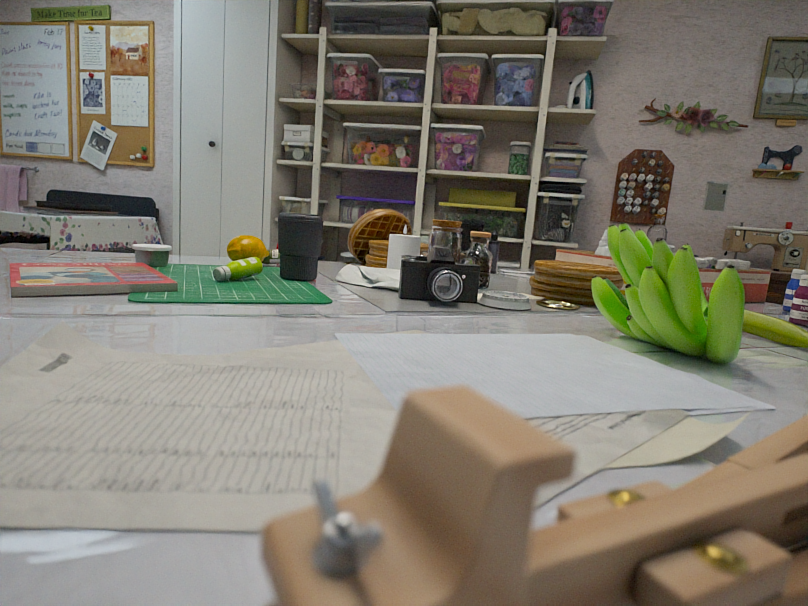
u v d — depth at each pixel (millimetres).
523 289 1192
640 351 679
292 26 2926
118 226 2986
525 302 908
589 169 2835
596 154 2817
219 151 2942
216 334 592
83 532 234
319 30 2772
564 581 162
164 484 276
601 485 316
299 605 118
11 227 2611
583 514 204
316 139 2804
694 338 638
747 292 1295
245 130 2888
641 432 399
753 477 228
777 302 2395
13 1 3481
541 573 156
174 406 378
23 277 764
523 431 137
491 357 577
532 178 2586
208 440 330
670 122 2674
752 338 834
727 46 2609
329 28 3038
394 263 1176
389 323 724
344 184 3155
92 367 446
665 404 463
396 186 3086
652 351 685
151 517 247
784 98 2578
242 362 489
